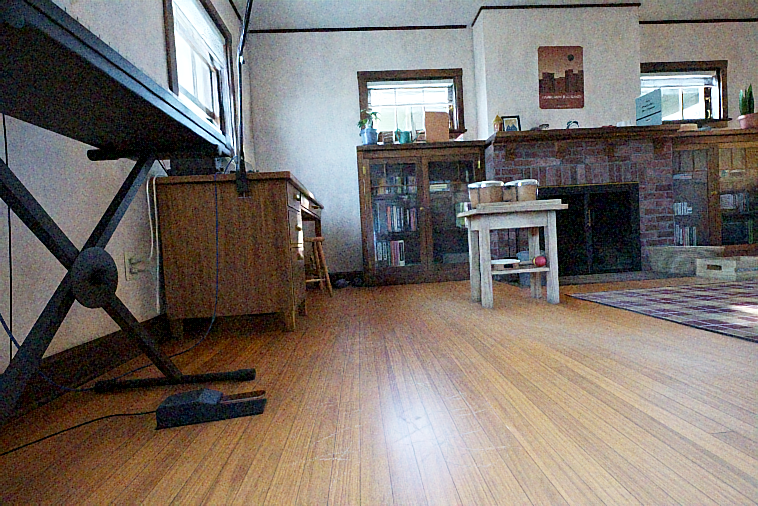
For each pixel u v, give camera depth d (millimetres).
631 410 750
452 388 911
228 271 1577
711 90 3600
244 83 3076
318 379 1026
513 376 964
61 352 1052
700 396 792
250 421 801
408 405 833
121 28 1437
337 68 3294
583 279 2693
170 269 1561
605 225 3248
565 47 3147
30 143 1000
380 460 631
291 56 3265
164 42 1769
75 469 658
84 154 1198
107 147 1000
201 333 1687
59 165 1094
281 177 1558
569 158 2944
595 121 3184
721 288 2005
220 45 2589
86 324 1161
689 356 1032
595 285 2404
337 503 533
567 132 2848
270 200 1580
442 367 1062
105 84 634
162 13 1767
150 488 592
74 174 1150
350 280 3338
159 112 775
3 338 892
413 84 3355
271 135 3273
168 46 1779
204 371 1152
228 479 603
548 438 667
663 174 2999
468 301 2097
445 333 1433
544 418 739
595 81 3174
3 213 911
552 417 741
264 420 802
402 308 2004
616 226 3156
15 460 700
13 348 916
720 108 3537
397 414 793
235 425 787
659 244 3015
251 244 1580
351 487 566
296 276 1701
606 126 2939
